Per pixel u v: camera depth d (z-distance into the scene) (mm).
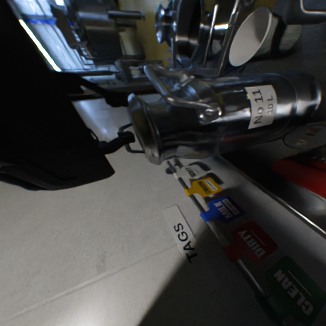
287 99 181
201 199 342
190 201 338
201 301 195
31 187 113
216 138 175
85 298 200
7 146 72
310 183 222
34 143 79
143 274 222
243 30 202
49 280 218
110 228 286
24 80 54
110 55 2585
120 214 313
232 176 409
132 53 3708
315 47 192
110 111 1043
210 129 164
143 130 148
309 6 181
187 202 335
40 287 211
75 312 189
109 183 397
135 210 320
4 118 61
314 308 161
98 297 201
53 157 92
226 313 185
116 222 297
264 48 193
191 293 202
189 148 196
